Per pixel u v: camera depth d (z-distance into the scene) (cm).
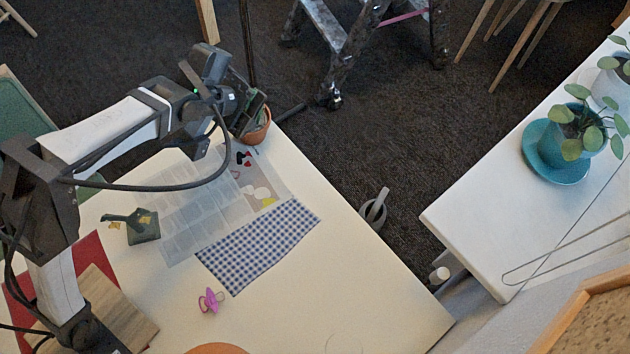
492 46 213.4
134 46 201.4
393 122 188.5
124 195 87.5
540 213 68.6
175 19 210.5
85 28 206.0
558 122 62.4
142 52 199.9
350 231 86.6
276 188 90.0
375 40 210.1
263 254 83.5
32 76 191.2
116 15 210.7
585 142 59.6
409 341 77.5
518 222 67.7
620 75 72.9
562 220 68.2
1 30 204.5
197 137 74.1
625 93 72.0
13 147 42.5
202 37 205.6
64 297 57.0
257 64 199.3
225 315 77.9
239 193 89.0
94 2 214.8
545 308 46.9
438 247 163.7
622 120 60.2
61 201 43.6
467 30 217.5
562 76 207.6
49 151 44.6
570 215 68.7
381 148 182.2
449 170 179.1
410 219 168.3
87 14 210.6
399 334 78.0
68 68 194.0
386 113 190.4
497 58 209.8
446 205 68.4
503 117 193.3
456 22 219.6
